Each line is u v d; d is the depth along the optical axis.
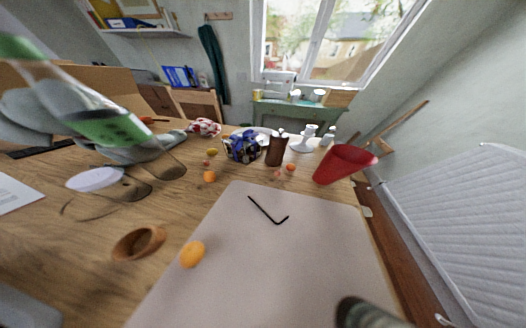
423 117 0.907
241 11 0.918
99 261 0.143
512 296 0.387
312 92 1.190
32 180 0.236
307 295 0.126
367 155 0.196
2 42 0.082
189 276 0.134
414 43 0.839
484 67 0.677
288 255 0.154
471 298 0.452
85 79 0.321
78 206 0.197
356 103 1.239
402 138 1.015
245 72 1.256
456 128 0.706
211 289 0.127
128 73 0.384
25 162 0.278
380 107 1.214
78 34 1.202
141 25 0.998
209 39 1.060
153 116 0.531
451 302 0.523
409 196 0.761
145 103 0.488
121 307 0.116
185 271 0.137
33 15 0.993
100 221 0.180
